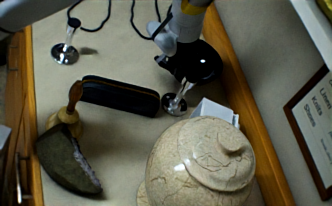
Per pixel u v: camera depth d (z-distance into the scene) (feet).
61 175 2.507
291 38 3.128
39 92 3.009
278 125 3.237
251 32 3.588
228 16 3.916
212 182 2.182
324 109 2.775
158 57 3.139
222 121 2.415
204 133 2.299
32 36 3.297
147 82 3.478
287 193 3.035
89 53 3.423
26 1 1.632
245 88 3.551
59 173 2.502
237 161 2.270
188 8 2.563
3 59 6.444
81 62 3.333
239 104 3.551
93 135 2.974
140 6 4.040
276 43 3.286
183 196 2.219
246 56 3.645
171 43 2.832
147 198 2.728
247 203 3.133
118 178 2.846
